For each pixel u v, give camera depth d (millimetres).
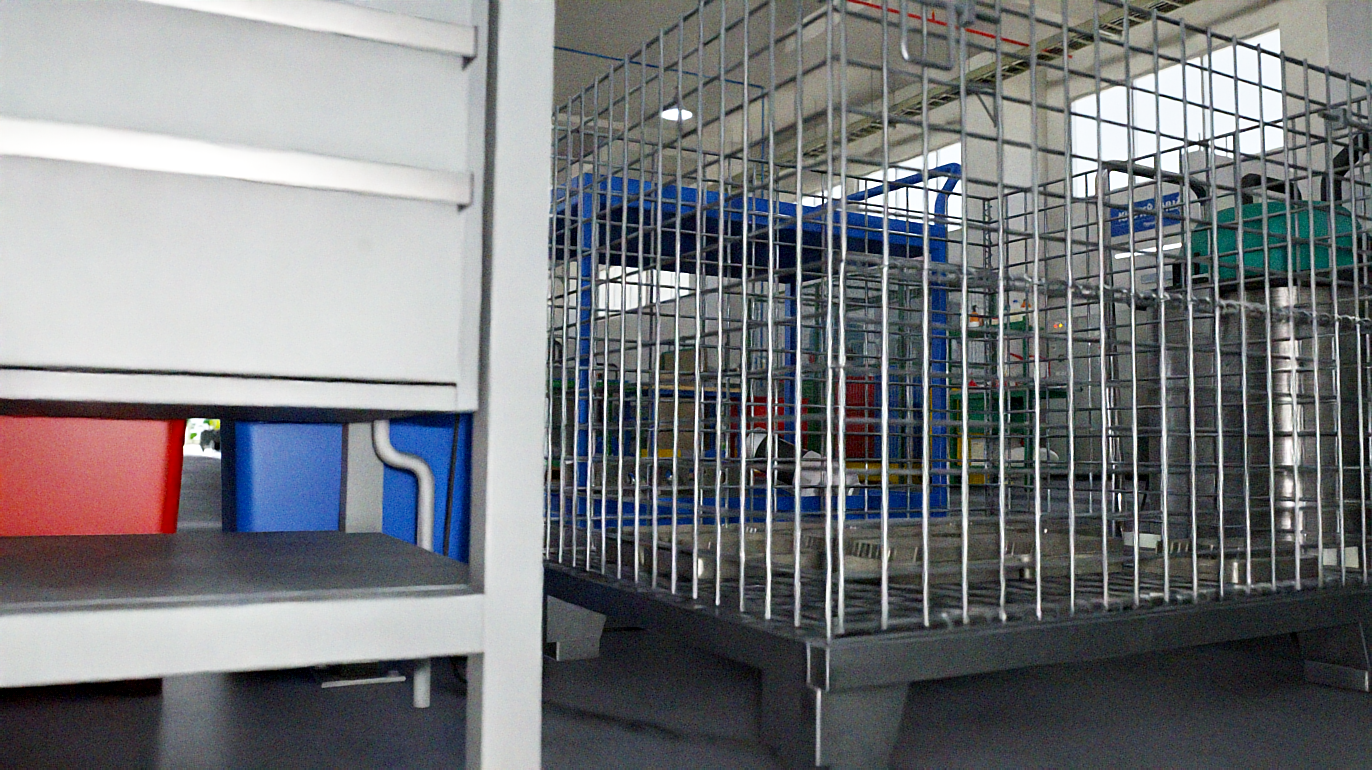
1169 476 1904
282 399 811
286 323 798
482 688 855
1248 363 1776
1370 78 3775
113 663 733
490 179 892
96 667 728
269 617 782
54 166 731
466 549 1651
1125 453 12341
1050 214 14042
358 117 830
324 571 980
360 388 838
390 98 843
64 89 737
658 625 1244
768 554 1047
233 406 847
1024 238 2067
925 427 1023
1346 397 1376
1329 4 3919
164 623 749
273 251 796
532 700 870
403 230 842
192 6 746
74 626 723
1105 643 1125
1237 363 1793
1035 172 1112
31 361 719
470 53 838
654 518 1267
